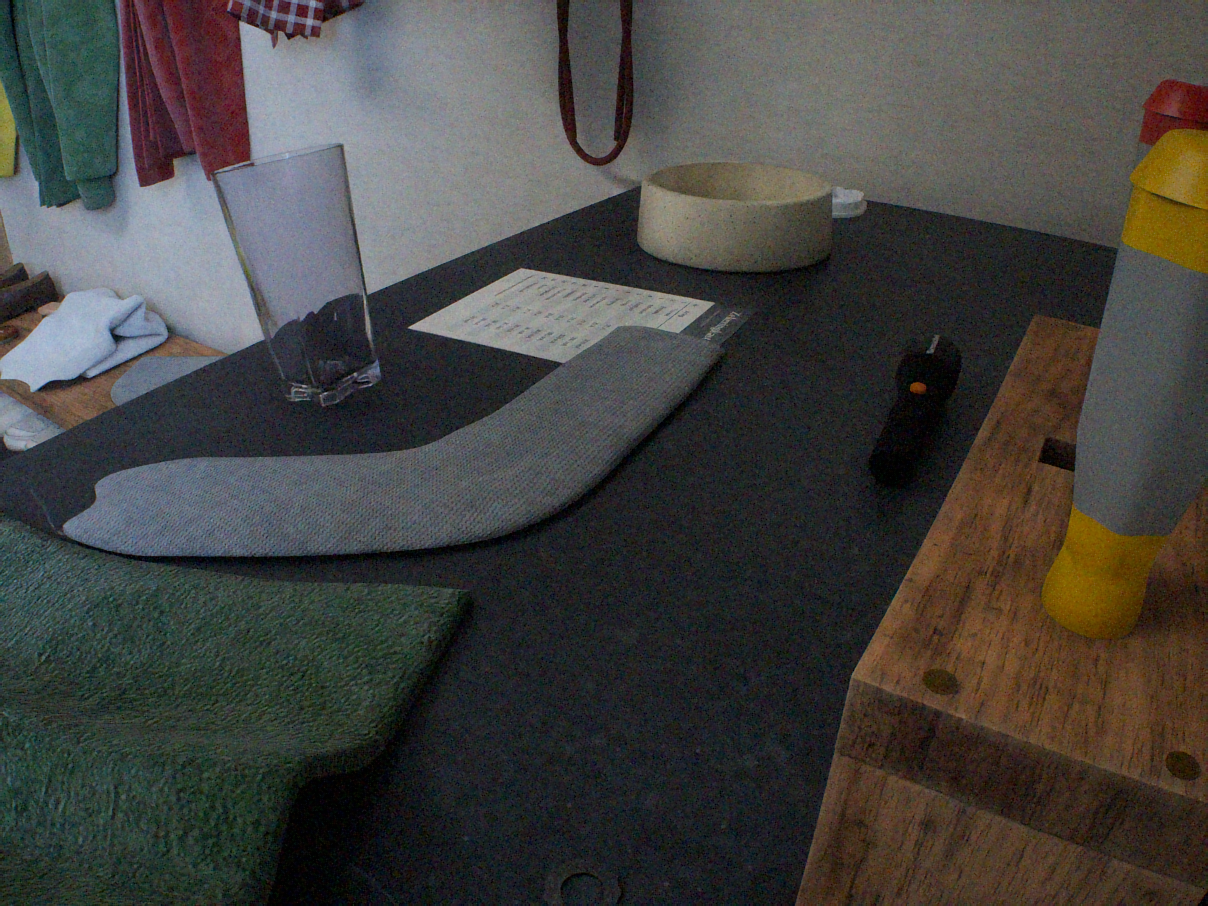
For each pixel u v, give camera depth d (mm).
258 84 1419
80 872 217
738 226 703
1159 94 226
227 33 1390
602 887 247
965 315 643
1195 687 152
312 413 512
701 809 271
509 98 1154
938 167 889
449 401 523
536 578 376
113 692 300
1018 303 668
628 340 573
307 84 1354
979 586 183
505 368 563
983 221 883
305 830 262
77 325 1773
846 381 542
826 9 879
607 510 421
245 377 558
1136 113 751
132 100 1450
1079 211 824
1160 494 147
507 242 804
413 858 255
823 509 419
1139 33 717
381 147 1323
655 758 290
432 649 328
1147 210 130
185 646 326
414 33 1193
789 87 941
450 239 1325
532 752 293
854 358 573
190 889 214
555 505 415
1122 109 757
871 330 615
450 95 1206
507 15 1098
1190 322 129
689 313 641
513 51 1118
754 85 962
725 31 952
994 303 667
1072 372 279
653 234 750
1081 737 144
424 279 718
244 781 229
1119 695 152
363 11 1225
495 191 1237
